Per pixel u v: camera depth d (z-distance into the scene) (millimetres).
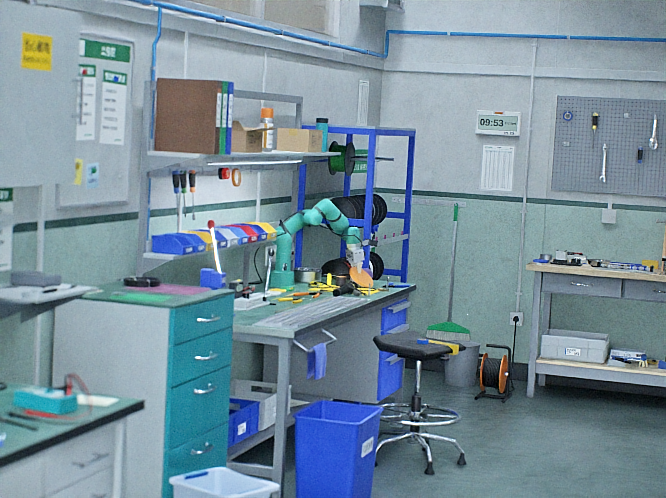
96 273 5552
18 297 4560
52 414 4000
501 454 7011
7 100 4519
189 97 5756
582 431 7661
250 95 6848
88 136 5362
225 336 5559
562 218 8969
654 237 8792
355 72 8699
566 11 8866
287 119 7565
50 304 4967
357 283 7161
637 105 8743
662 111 8697
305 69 7784
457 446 6755
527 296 9078
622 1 8750
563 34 8882
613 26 8779
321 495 5592
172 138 5794
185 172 6071
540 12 8919
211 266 6696
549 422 7854
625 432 7695
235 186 6660
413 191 9273
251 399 6297
